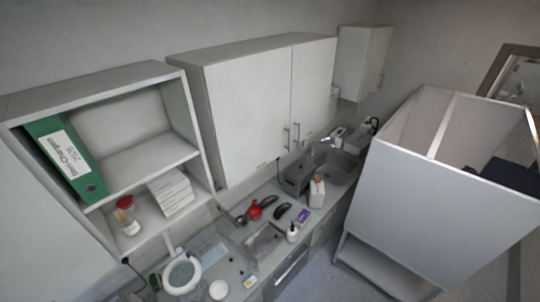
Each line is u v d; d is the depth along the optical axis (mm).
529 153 3628
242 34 1157
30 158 494
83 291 1013
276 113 1133
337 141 2448
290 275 1859
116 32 752
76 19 657
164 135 1011
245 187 1782
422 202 1189
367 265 1978
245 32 1165
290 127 1288
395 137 2001
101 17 702
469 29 1753
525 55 1573
